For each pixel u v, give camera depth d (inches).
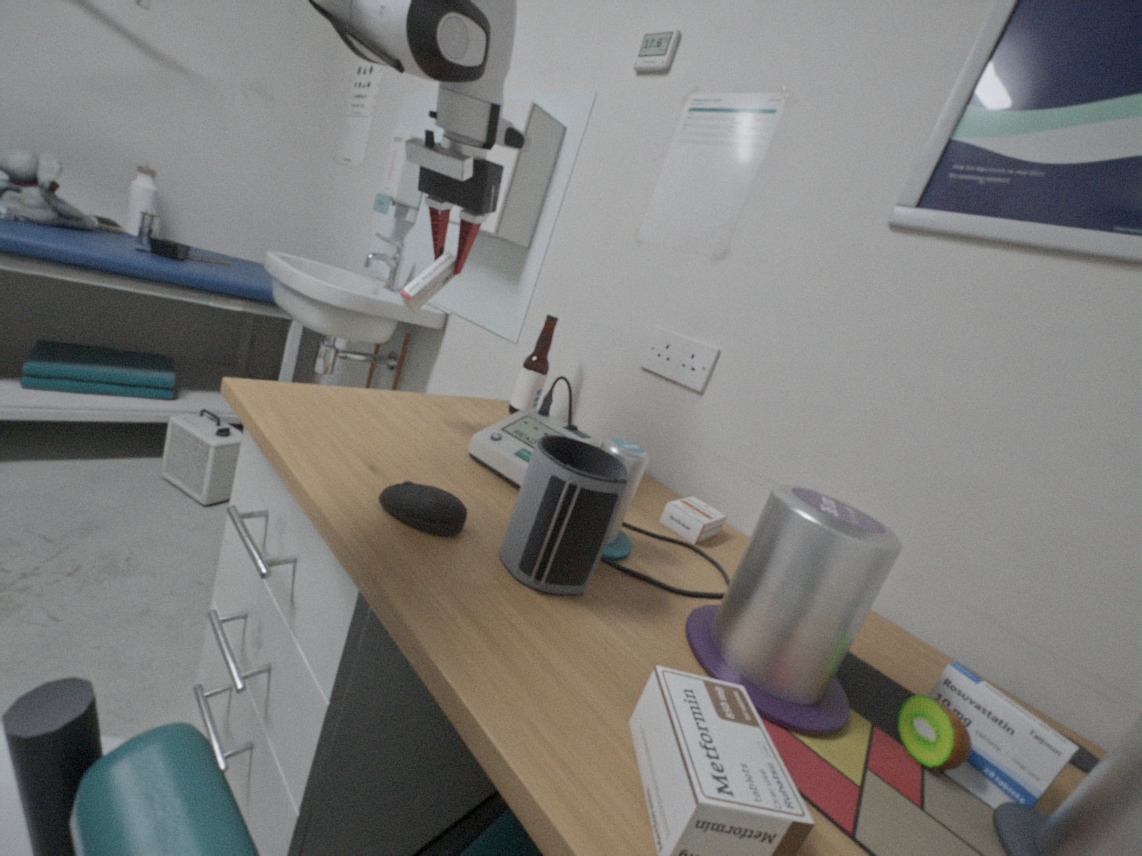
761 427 33.45
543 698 14.07
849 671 20.87
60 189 65.23
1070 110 24.03
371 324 51.61
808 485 31.40
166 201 73.14
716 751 11.56
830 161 31.19
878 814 14.09
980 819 15.28
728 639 18.07
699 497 36.21
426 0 19.63
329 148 80.15
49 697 6.38
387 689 23.16
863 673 21.10
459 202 27.23
